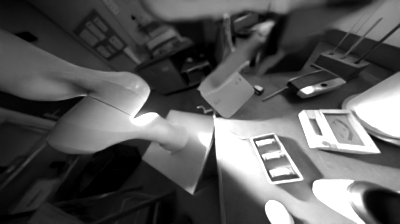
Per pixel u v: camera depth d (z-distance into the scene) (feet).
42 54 0.508
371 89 0.606
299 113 0.893
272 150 0.798
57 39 4.485
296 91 0.918
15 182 3.071
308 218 0.543
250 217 0.633
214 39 0.236
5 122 3.072
